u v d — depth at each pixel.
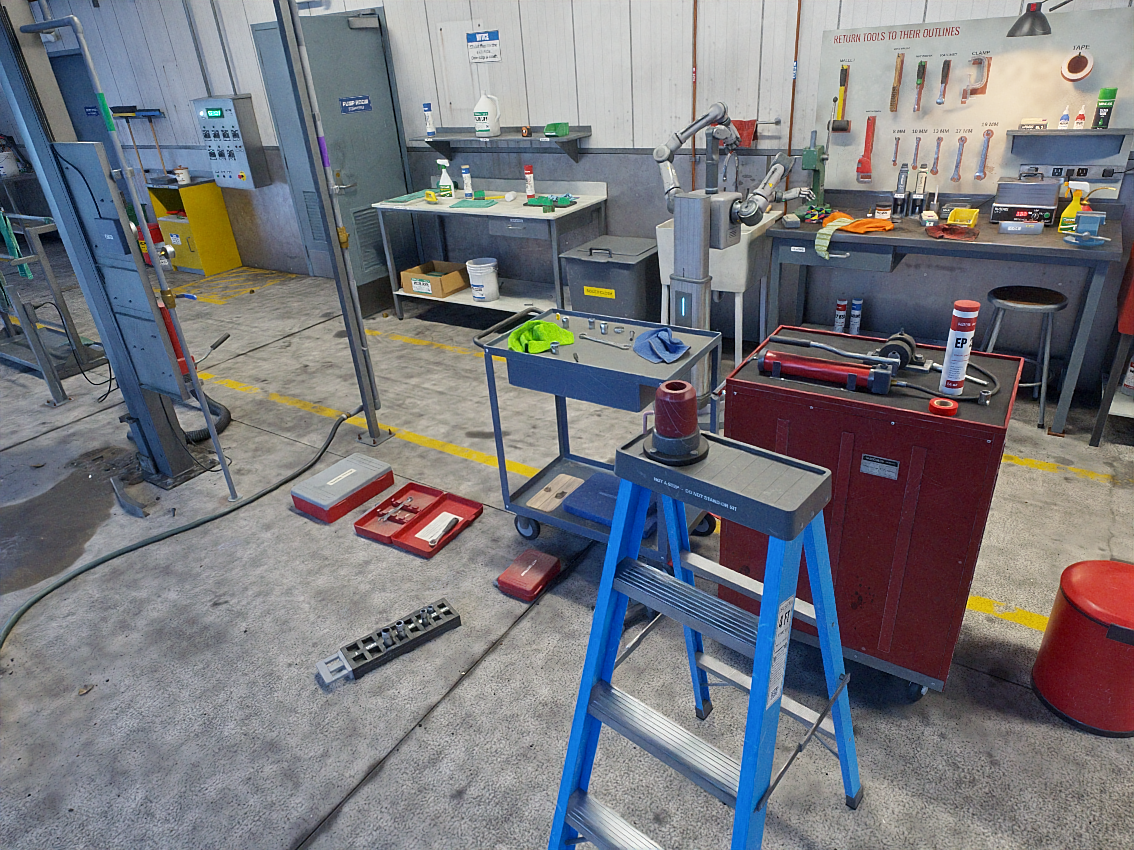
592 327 2.748
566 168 4.997
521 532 3.004
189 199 7.065
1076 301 3.679
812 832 1.828
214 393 4.634
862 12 3.664
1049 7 3.264
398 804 1.978
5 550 3.210
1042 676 2.111
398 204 5.124
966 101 3.554
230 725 2.258
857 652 2.133
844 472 1.908
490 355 2.625
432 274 5.621
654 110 4.478
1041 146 3.465
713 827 1.858
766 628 1.202
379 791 2.017
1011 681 2.200
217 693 2.379
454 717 2.225
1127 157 3.308
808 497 1.153
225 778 2.089
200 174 7.374
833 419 1.867
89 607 2.818
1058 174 3.460
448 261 5.988
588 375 2.417
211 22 6.353
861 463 1.874
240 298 6.558
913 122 3.715
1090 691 1.975
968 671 2.244
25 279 7.814
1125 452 3.279
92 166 2.826
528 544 2.981
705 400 3.758
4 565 3.109
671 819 1.885
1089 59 3.185
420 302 6.065
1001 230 3.367
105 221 2.897
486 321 5.514
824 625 1.420
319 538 3.123
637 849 1.525
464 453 3.702
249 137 6.543
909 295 4.110
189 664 2.506
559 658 2.411
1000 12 3.366
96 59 7.559
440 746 2.135
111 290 3.187
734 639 1.251
